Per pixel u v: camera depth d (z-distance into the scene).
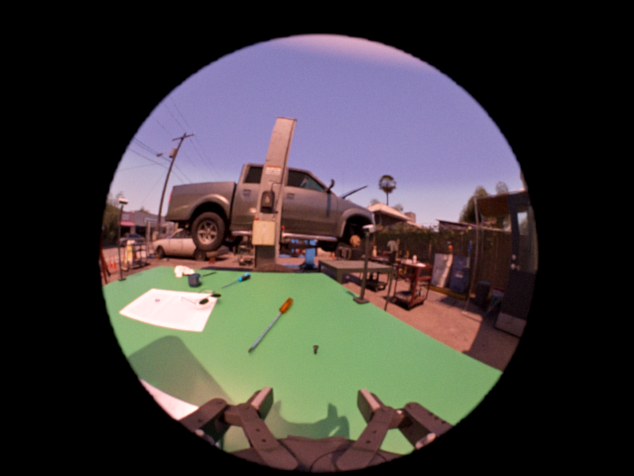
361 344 0.313
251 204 2.223
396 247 4.914
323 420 0.105
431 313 1.741
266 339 0.308
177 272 0.603
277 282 0.834
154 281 0.405
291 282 0.865
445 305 1.937
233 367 0.186
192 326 0.258
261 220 1.436
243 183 2.156
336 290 0.772
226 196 2.048
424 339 0.288
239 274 0.903
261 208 1.442
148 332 0.129
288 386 0.173
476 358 0.477
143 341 0.092
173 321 0.234
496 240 1.461
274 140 1.526
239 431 0.053
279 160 1.601
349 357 0.265
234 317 0.377
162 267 0.664
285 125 1.532
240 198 2.143
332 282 0.935
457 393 0.069
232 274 0.876
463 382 0.084
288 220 2.492
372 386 0.172
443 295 2.486
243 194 2.158
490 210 1.282
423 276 1.981
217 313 0.371
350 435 0.072
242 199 2.158
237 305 0.463
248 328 0.339
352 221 3.546
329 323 0.425
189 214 1.787
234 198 2.109
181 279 0.565
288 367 0.224
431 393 0.107
